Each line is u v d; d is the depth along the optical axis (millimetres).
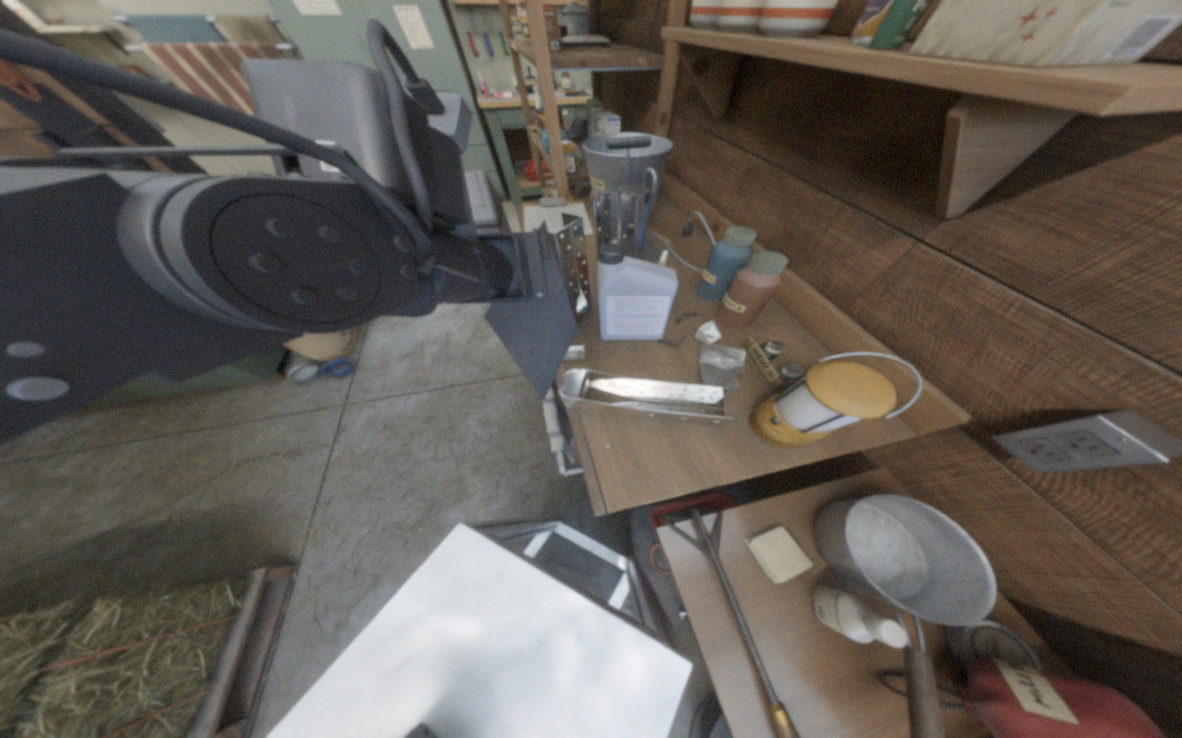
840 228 578
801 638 400
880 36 328
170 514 1170
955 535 415
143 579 1039
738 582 438
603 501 456
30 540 1112
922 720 293
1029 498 430
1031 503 429
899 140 454
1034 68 242
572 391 517
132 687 674
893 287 520
